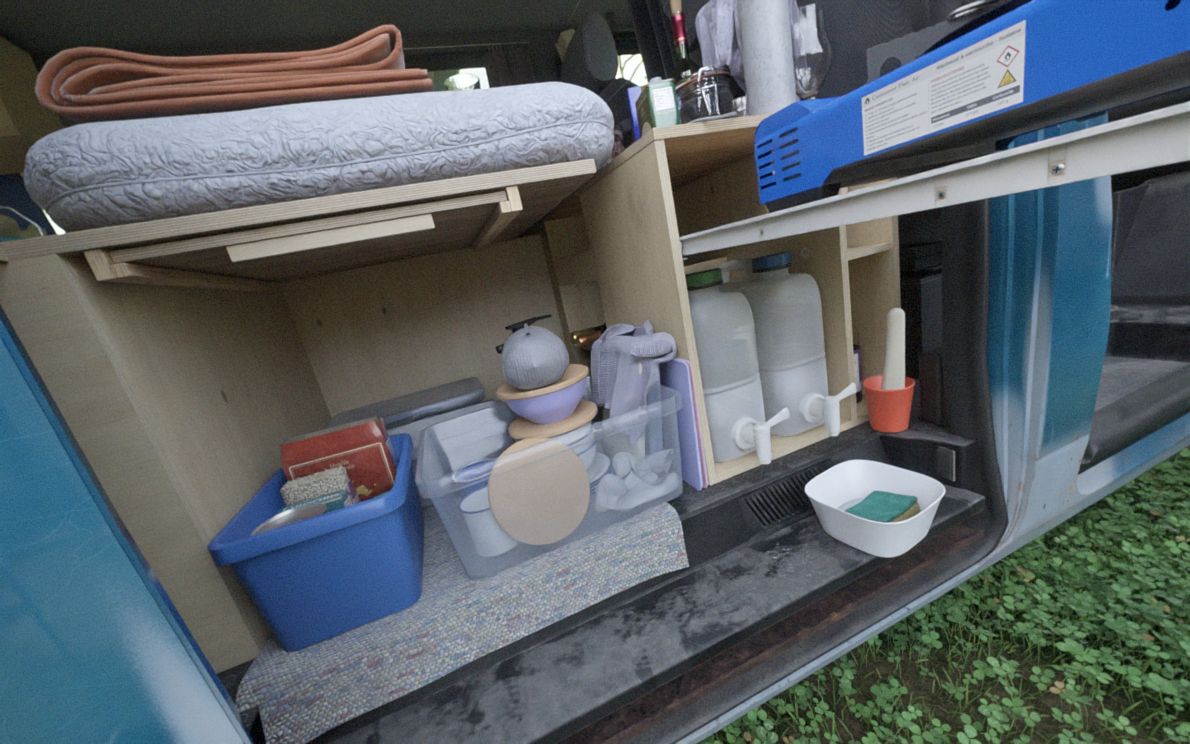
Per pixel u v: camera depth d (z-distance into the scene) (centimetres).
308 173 53.3
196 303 67.8
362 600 56.7
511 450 66.7
